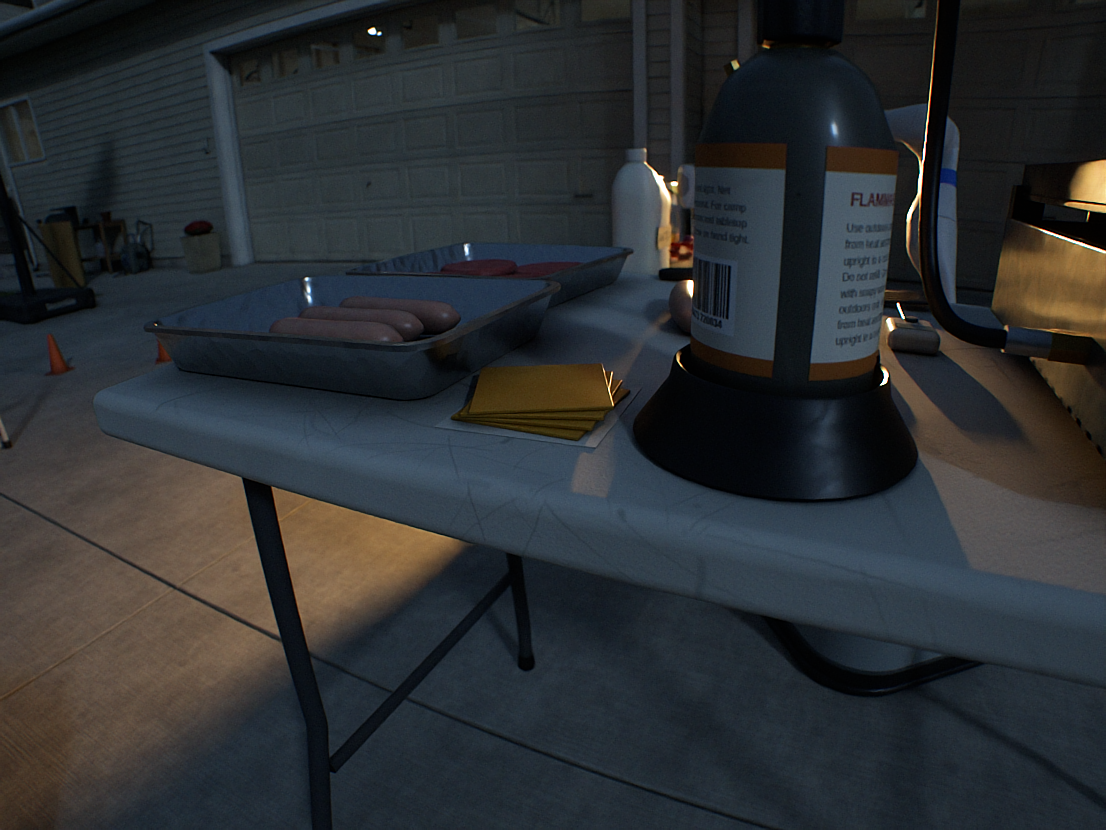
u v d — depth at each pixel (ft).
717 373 1.035
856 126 0.821
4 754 3.226
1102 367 0.905
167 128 22.646
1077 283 1.058
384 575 4.948
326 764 2.256
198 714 3.577
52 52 24.244
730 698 3.662
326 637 4.273
